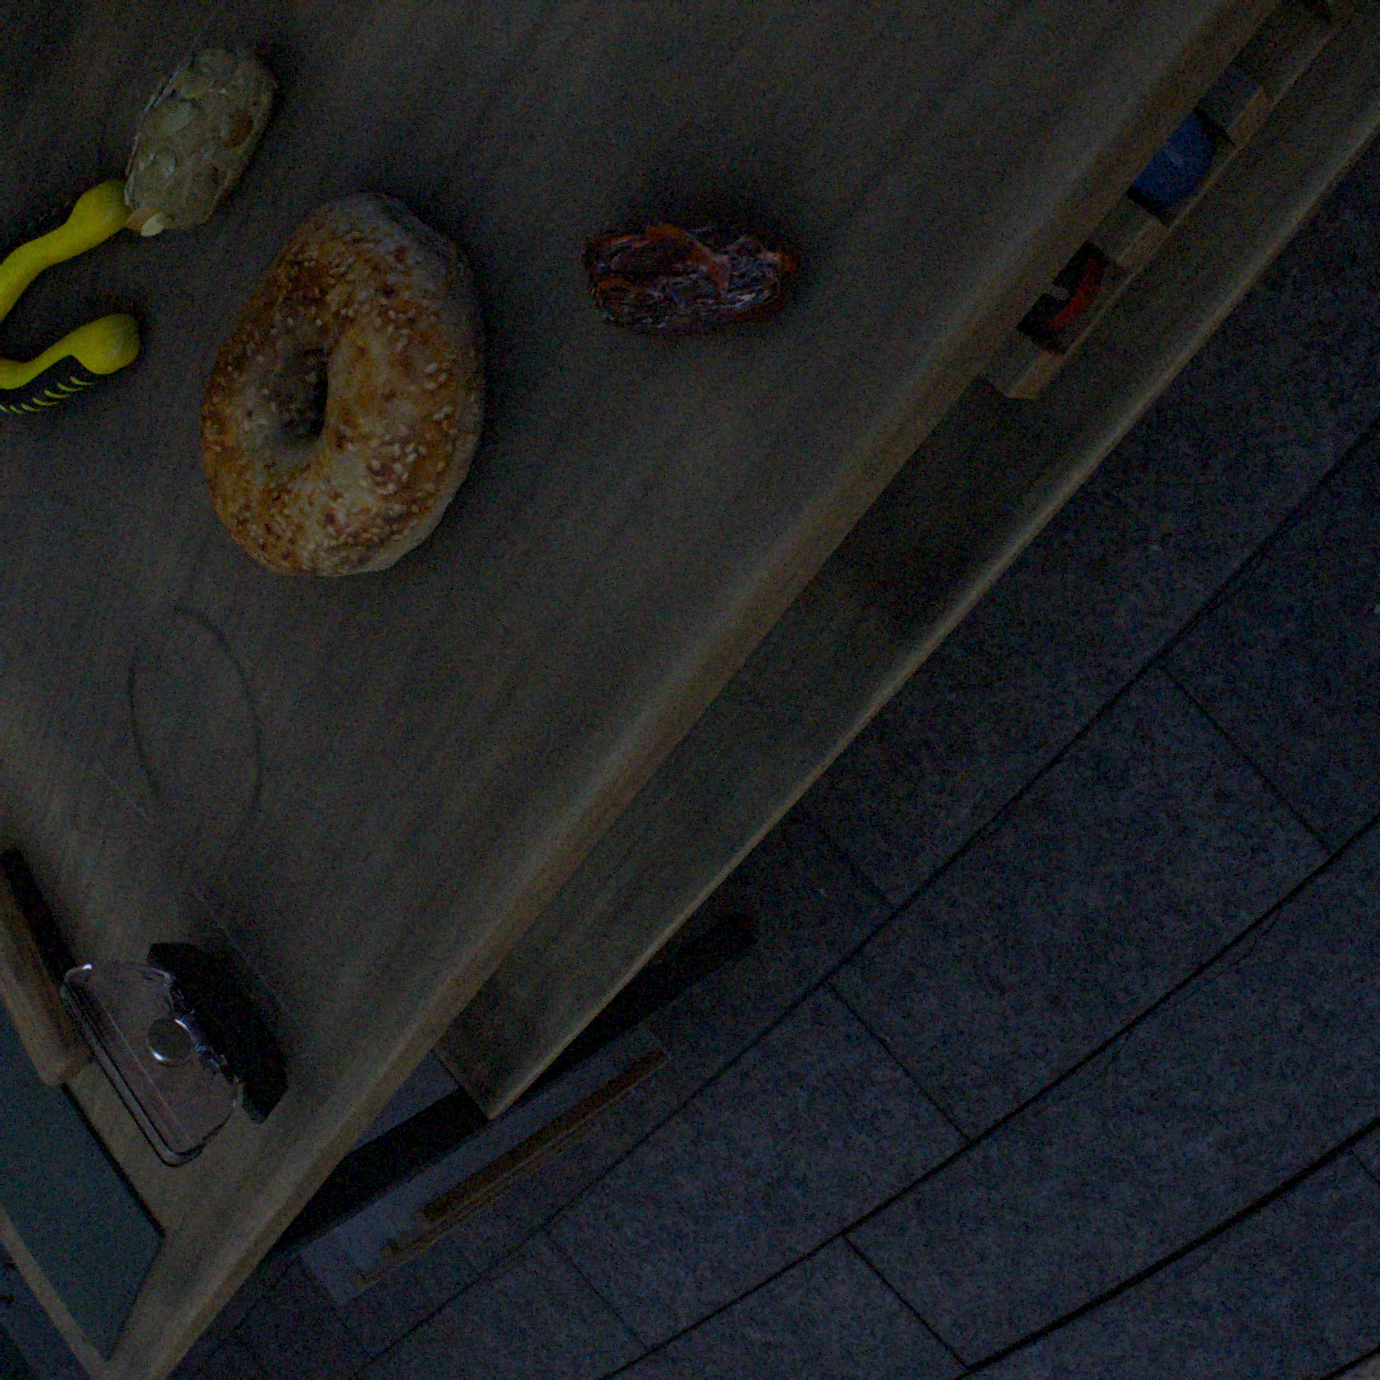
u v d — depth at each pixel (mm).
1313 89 455
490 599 288
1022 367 518
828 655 649
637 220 228
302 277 255
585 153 250
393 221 259
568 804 288
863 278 223
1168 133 205
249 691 348
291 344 268
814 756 666
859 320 225
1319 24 437
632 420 257
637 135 242
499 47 256
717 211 236
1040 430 563
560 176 254
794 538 244
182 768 377
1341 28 436
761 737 682
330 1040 362
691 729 706
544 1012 818
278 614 333
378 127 280
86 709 407
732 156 232
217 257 323
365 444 253
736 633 262
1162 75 185
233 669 350
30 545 413
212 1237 445
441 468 259
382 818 325
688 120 235
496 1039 851
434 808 313
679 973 1113
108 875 422
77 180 361
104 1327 553
